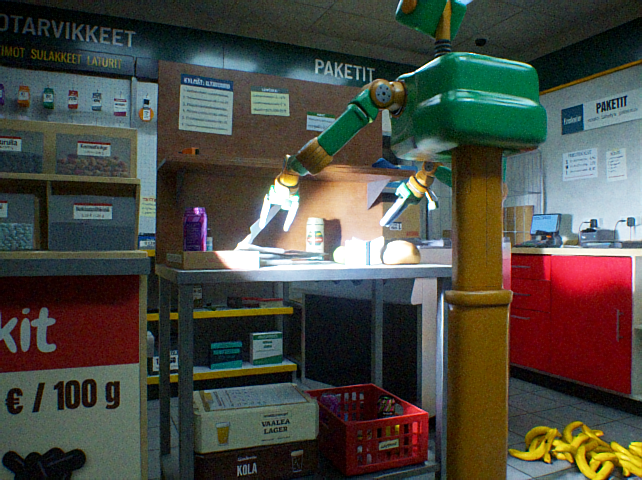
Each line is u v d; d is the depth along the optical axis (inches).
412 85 48.76
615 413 108.36
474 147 45.57
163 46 135.20
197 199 72.28
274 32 148.74
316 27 149.43
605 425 101.17
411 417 65.88
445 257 93.85
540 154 152.98
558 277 122.97
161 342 69.00
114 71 127.96
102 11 129.65
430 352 90.48
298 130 78.64
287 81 78.00
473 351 44.73
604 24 137.55
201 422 58.10
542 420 104.93
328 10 138.25
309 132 79.38
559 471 80.66
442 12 51.66
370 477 62.65
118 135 65.80
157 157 70.12
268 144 76.65
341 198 81.47
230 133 74.29
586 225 141.12
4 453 46.86
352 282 96.63
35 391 48.08
